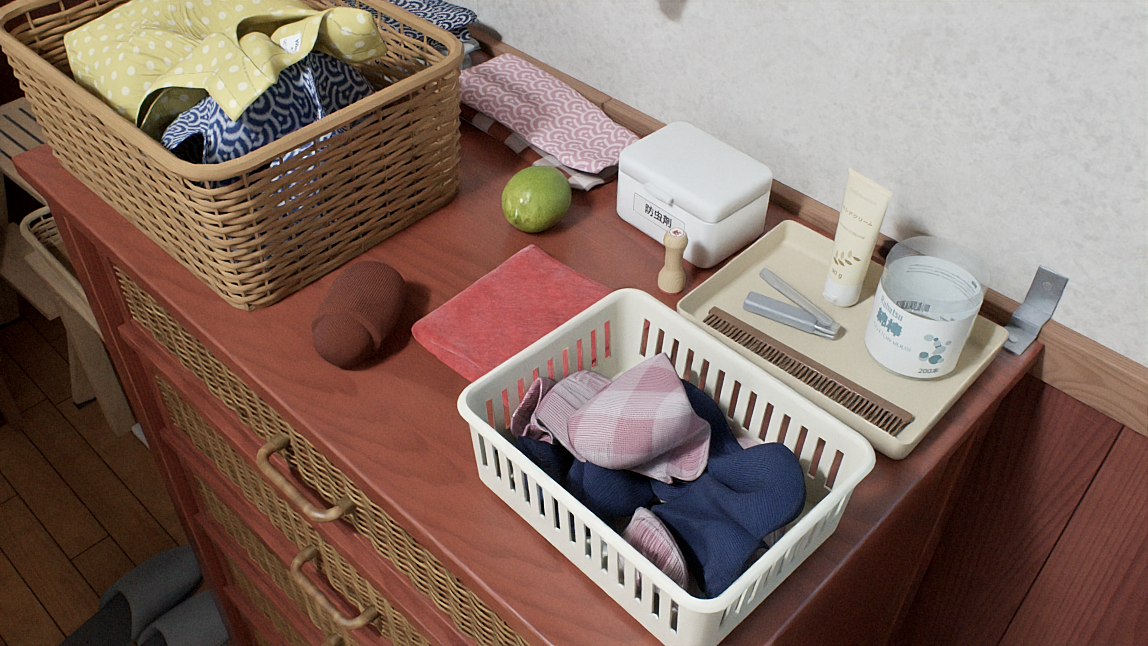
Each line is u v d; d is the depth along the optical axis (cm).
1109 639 94.9
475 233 92.0
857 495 71.2
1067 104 73.6
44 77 83.7
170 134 82.0
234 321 83.3
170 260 88.8
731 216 86.0
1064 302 81.7
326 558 104.7
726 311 84.5
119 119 77.6
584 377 72.3
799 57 88.2
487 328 81.8
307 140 77.0
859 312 84.6
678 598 55.7
